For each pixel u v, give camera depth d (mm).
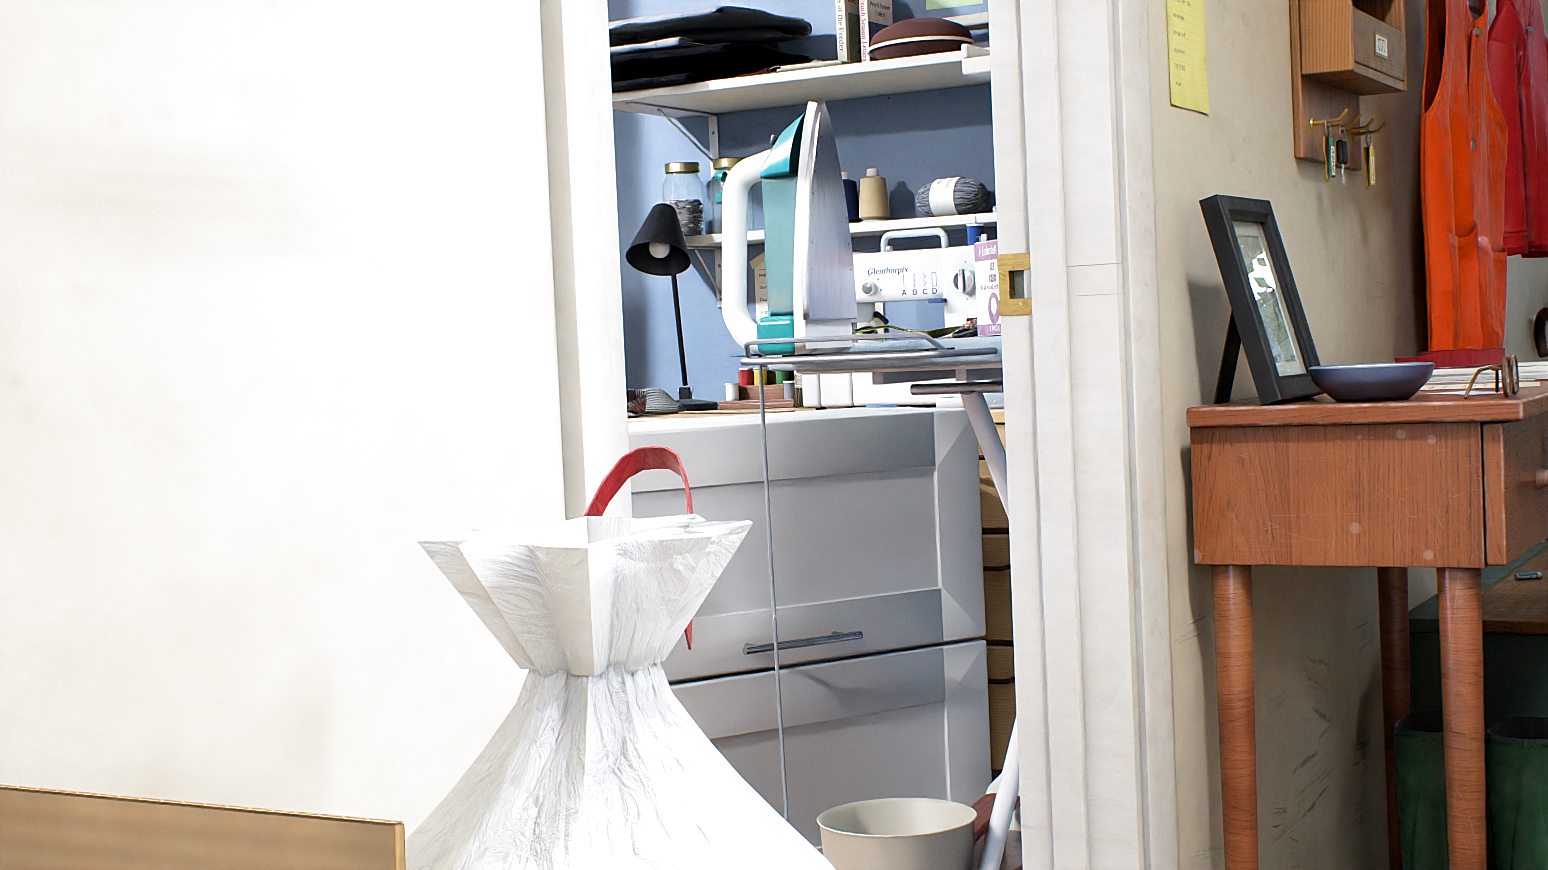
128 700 854
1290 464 2004
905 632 3255
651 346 4545
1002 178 1967
